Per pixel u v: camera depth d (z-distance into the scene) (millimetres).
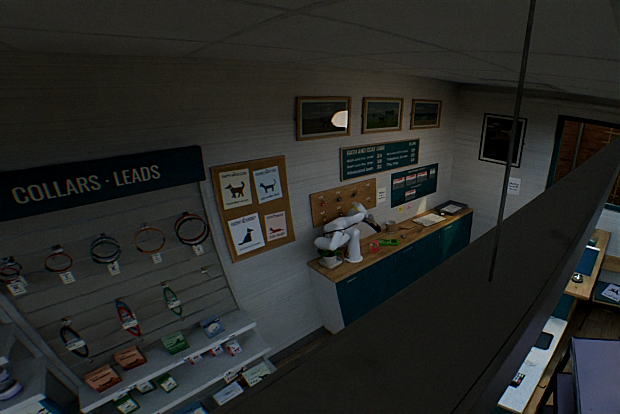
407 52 1089
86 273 736
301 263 1972
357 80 2022
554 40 669
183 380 1036
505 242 220
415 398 87
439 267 177
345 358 99
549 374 2179
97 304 773
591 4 382
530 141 3060
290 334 1941
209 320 1224
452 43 853
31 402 424
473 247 207
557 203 322
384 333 117
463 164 3483
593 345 1387
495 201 3421
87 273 740
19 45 388
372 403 81
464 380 98
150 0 296
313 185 1943
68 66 583
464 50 973
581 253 307
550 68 1204
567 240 234
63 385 614
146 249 982
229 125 1302
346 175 2182
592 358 1293
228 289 1434
